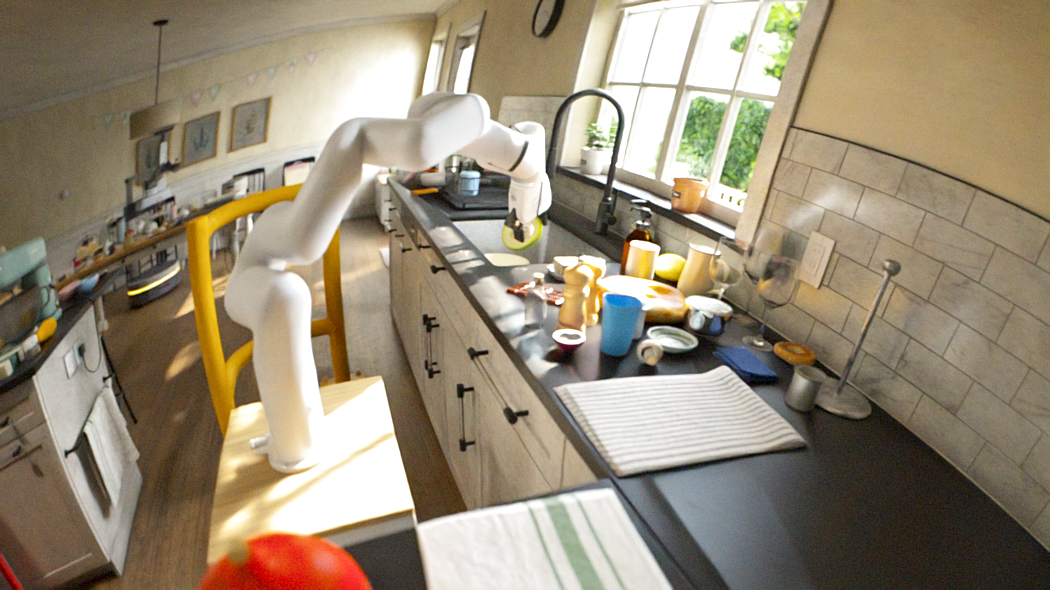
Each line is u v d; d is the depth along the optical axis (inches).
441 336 55.75
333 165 18.24
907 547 26.71
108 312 89.37
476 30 93.20
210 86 75.12
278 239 18.74
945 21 21.31
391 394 85.04
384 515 26.28
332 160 18.09
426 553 18.67
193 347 83.10
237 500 23.71
